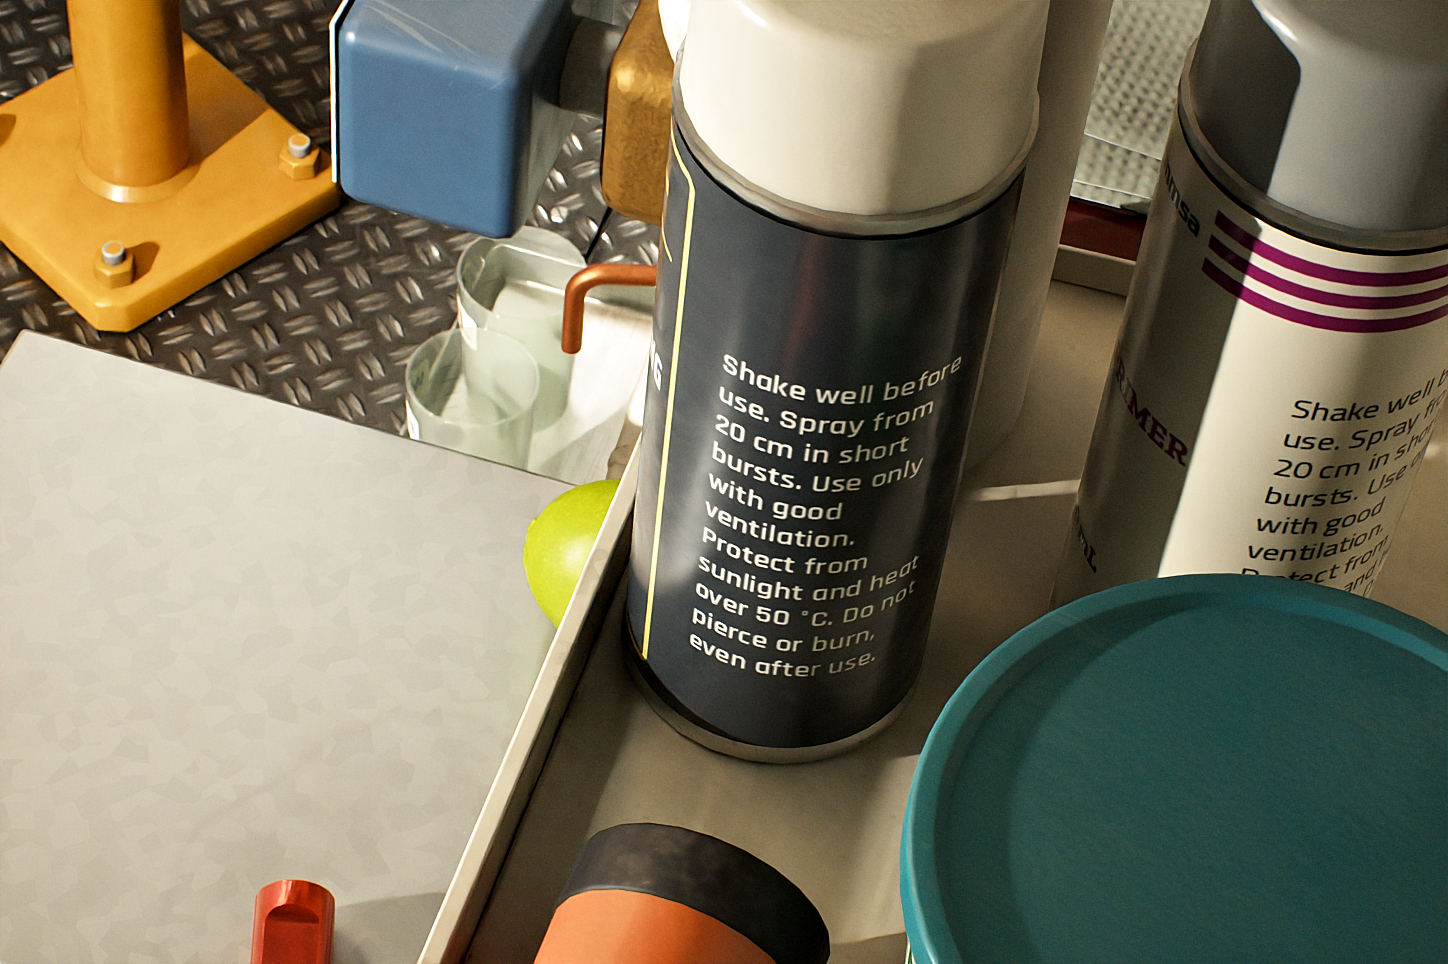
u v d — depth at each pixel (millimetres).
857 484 617
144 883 1041
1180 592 585
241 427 1167
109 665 1095
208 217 2407
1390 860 553
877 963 656
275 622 1113
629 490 709
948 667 706
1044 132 659
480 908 653
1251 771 563
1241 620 584
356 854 1055
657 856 603
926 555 652
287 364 2364
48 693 1085
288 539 1136
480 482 1161
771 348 591
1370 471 625
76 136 2450
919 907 536
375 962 1030
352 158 1214
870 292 576
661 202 1216
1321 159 563
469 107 1177
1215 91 576
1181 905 543
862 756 689
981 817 551
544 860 665
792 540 629
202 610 1113
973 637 712
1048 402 759
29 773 1064
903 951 659
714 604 651
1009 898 541
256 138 2464
